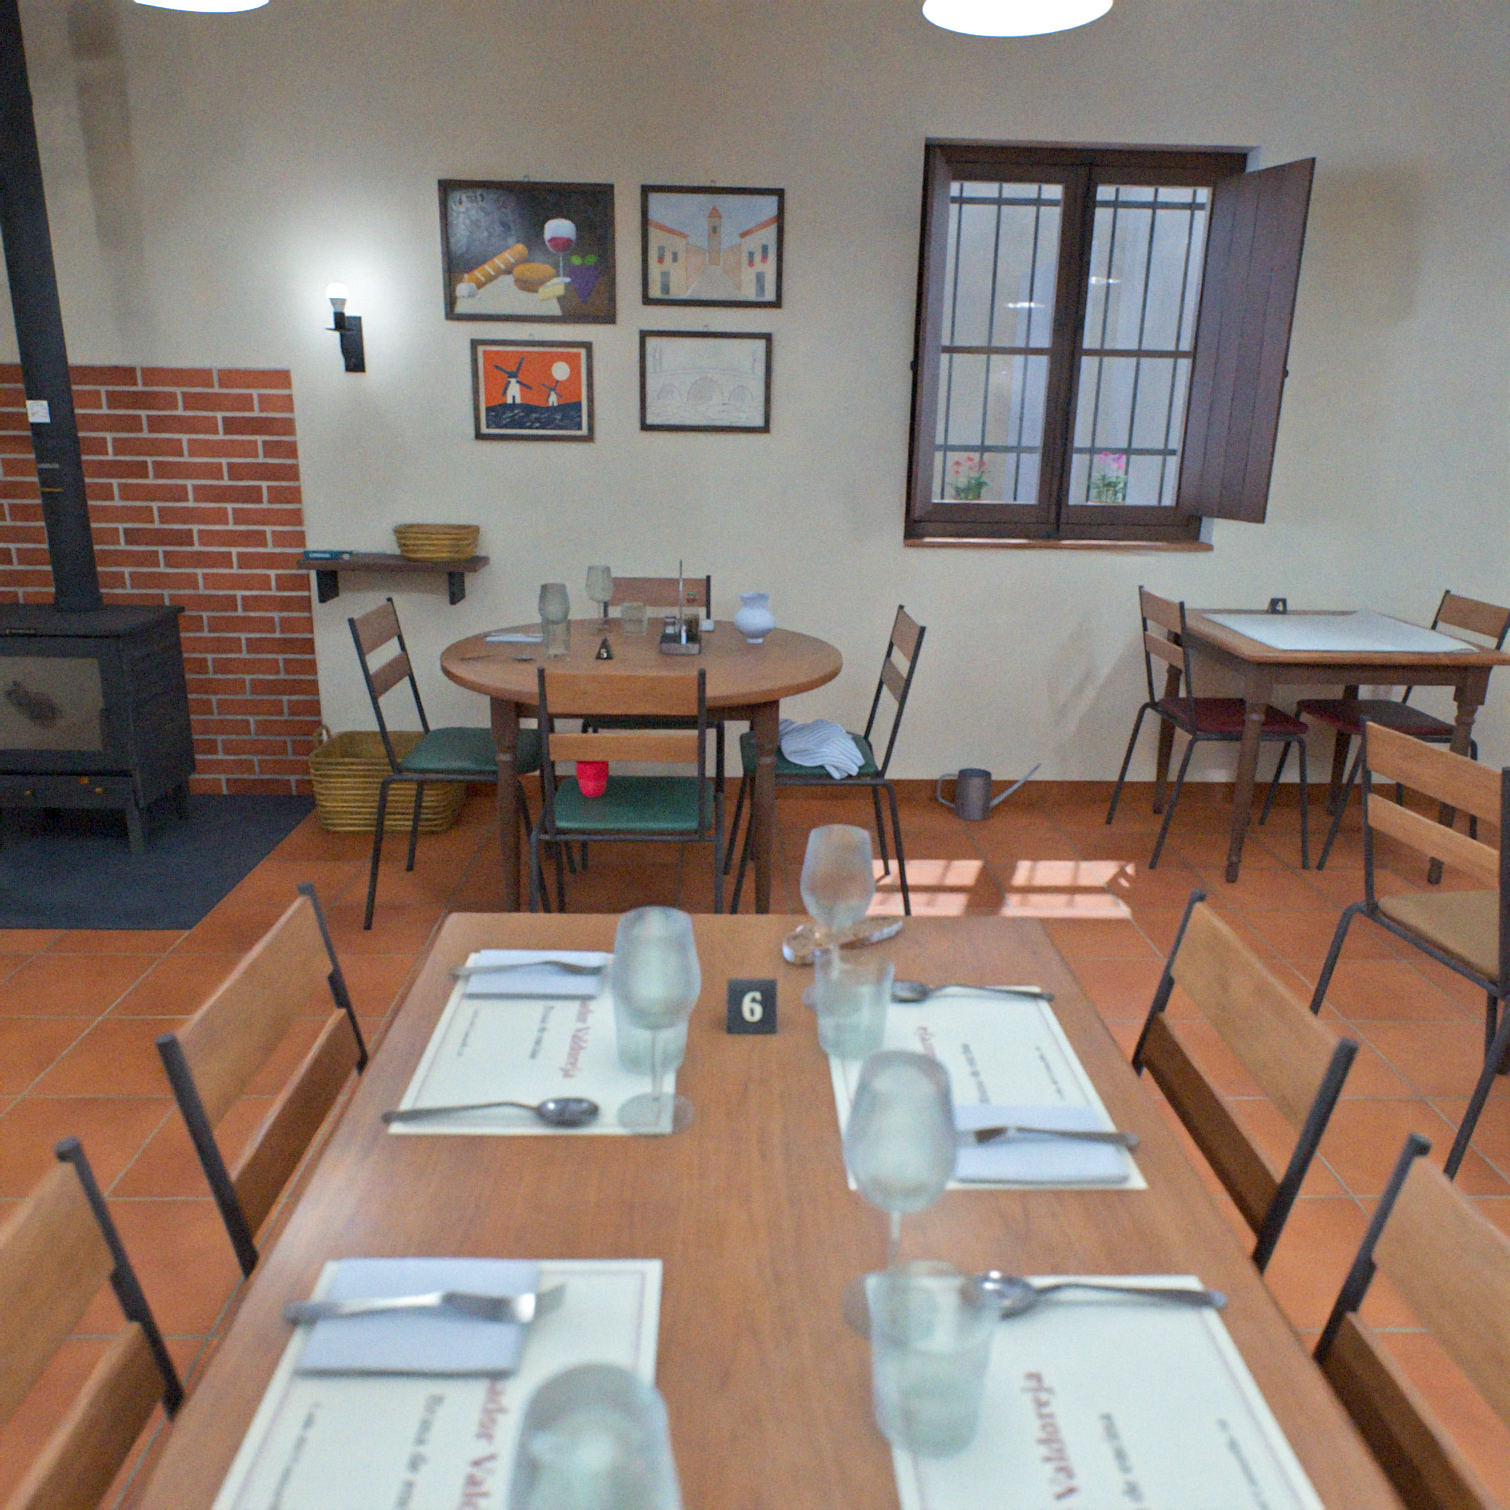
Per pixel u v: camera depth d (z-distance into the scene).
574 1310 0.871
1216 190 3.889
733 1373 0.818
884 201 3.809
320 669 4.192
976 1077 1.187
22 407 3.889
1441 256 3.905
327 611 4.134
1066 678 4.279
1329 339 3.970
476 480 4.021
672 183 3.776
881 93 3.719
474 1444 0.757
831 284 3.876
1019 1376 0.819
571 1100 1.122
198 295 3.830
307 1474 0.733
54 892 3.411
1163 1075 1.368
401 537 3.855
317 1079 1.282
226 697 4.185
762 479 4.048
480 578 4.116
